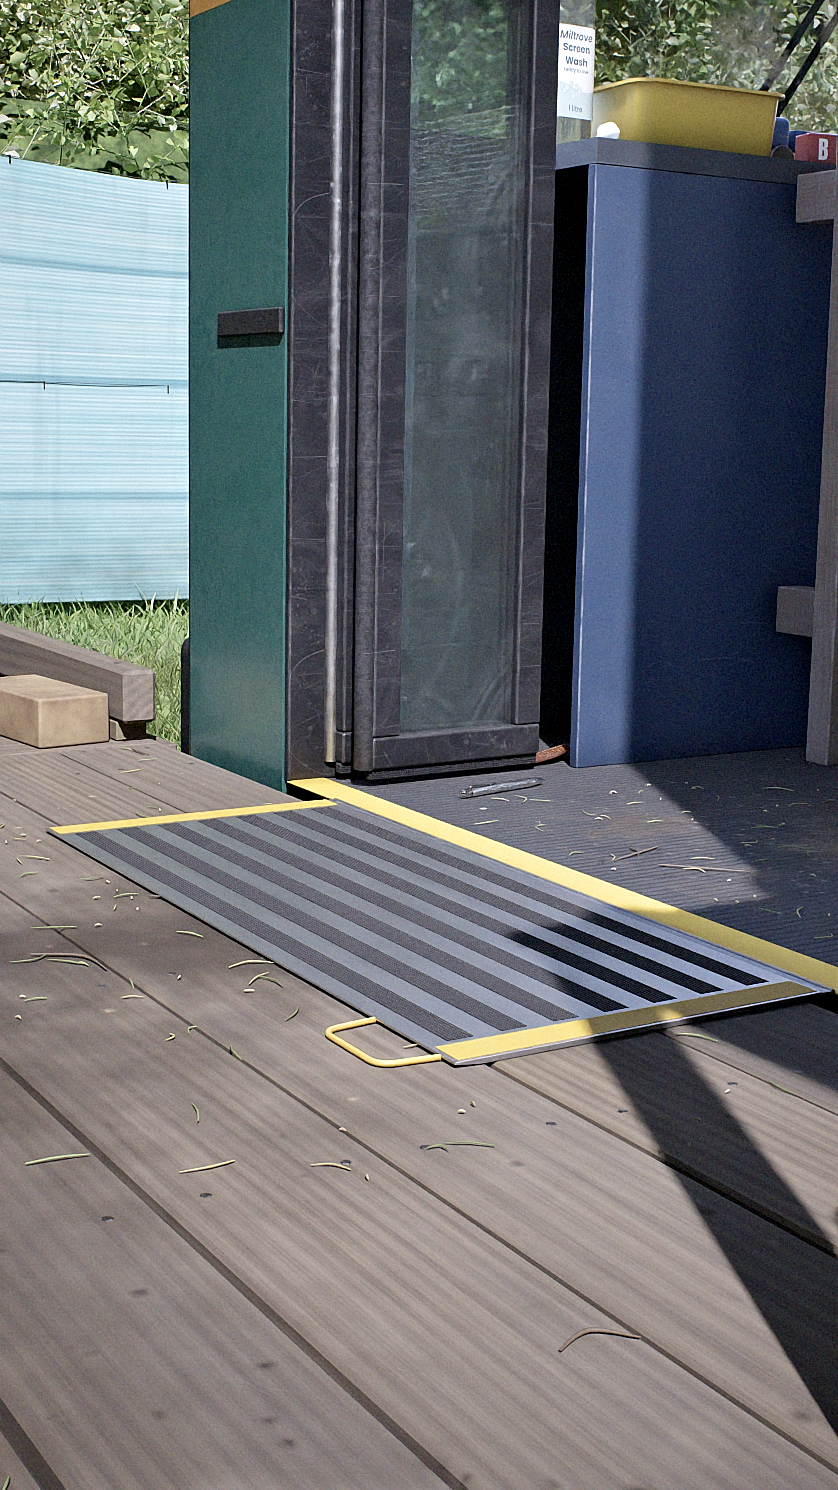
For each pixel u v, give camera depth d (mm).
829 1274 958
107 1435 794
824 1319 909
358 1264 960
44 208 6479
